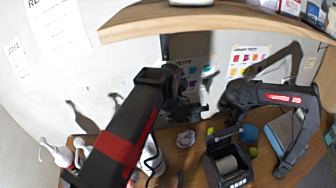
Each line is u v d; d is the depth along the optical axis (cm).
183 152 55.9
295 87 25.4
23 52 29.2
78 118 57.0
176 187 44.2
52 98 46.3
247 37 40.1
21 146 52.3
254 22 15.3
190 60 44.2
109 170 12.2
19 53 28.6
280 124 49.9
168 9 18.5
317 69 59.5
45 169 69.8
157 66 44.1
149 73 25.8
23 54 29.6
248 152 46.8
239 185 32.5
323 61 49.9
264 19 14.9
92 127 63.0
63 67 38.2
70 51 35.0
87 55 37.3
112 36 14.9
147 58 41.8
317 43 42.2
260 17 15.3
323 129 41.7
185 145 56.1
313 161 32.1
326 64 47.0
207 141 44.8
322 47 44.4
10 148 39.9
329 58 42.4
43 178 62.3
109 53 38.6
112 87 47.5
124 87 48.3
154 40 38.1
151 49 39.9
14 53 27.5
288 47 43.9
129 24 14.3
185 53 42.3
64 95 46.4
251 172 33.8
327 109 48.3
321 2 22.8
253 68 49.9
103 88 47.2
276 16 19.2
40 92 42.9
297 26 15.3
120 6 29.8
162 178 47.6
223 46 41.9
